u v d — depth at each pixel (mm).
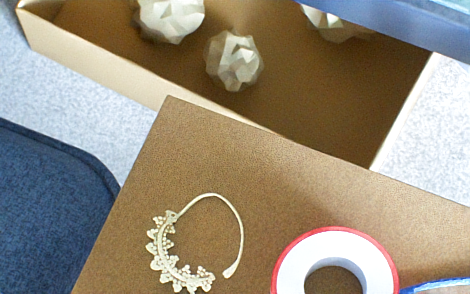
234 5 1353
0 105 1319
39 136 672
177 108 521
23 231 626
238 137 516
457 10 560
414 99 1264
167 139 516
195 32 1342
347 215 503
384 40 1336
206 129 517
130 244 500
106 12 1352
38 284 620
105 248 499
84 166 663
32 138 672
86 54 1254
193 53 1333
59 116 1314
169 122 519
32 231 627
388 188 507
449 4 560
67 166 652
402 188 507
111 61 1234
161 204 506
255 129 517
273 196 507
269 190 507
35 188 638
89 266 497
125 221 503
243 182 509
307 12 1299
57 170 643
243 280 494
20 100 1321
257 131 517
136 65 1214
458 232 500
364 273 475
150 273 496
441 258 496
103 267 497
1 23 1354
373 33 1339
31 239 625
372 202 505
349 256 478
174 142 515
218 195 505
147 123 1310
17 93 1324
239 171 511
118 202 506
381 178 509
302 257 478
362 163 1287
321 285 493
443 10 560
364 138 1296
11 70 1334
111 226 503
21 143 660
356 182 508
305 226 502
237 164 512
